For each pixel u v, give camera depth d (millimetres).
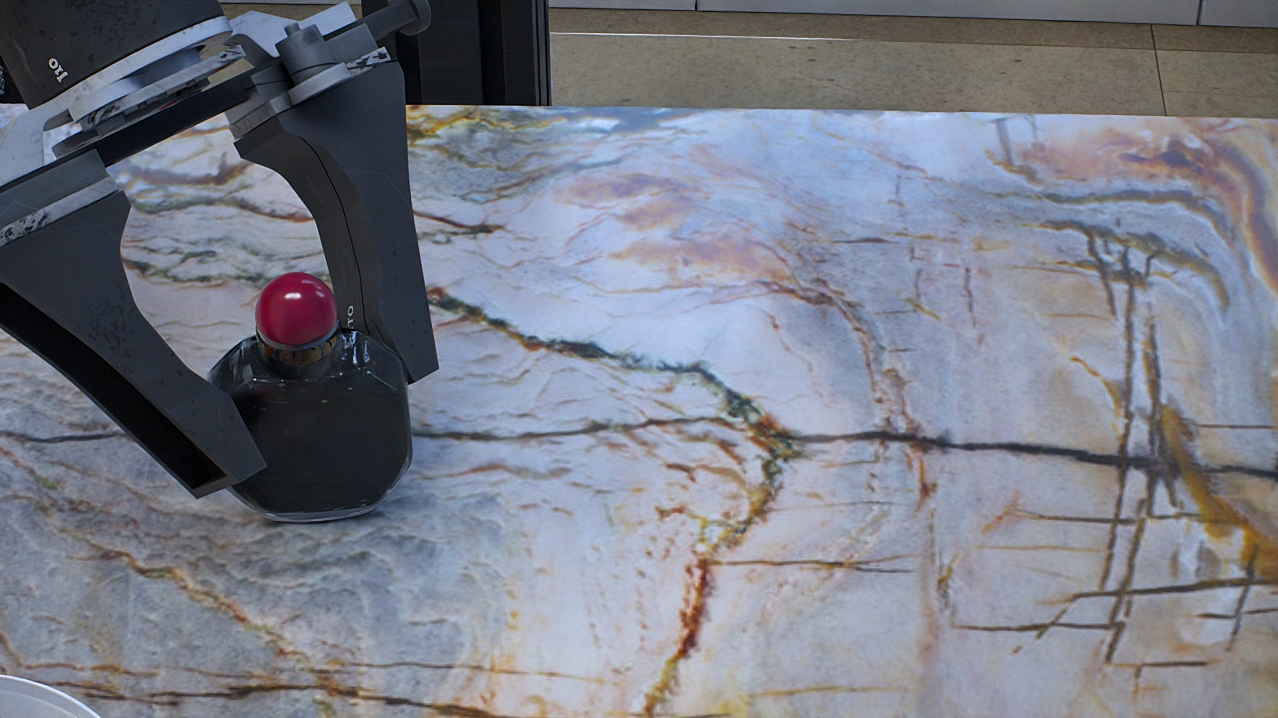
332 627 689
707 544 709
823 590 697
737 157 828
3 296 673
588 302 780
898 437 738
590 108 847
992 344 765
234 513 719
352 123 715
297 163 721
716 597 696
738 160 827
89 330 660
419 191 818
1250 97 2103
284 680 676
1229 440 735
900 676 675
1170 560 703
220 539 712
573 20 2184
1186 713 665
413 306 714
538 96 990
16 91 2038
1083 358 760
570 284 786
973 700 669
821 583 699
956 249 795
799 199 813
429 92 979
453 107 848
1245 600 692
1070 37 2162
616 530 713
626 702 670
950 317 773
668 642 684
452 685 675
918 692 671
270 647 684
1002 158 827
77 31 667
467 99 980
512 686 674
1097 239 798
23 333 674
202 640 686
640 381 755
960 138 834
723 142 833
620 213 809
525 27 957
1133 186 816
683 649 683
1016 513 716
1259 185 816
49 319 679
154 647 684
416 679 676
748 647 683
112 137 684
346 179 713
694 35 2167
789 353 763
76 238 663
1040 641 683
